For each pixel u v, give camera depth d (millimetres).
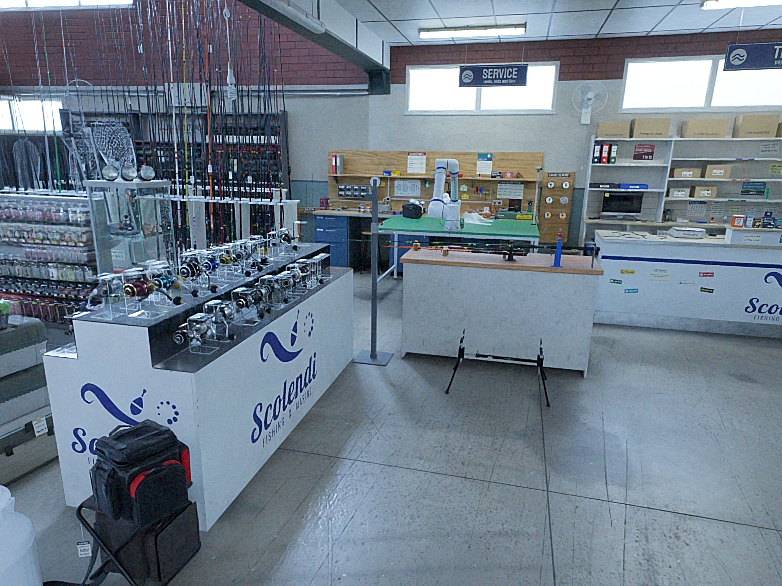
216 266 2932
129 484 1962
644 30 6485
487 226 6363
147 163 8629
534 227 6330
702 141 6890
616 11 5640
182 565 2283
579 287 4122
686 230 5572
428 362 4550
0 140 9541
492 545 2442
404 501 2734
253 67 8094
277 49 7936
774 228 5120
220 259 3036
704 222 6972
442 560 2347
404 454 3156
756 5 5114
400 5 5469
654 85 6938
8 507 1881
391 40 7148
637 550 2436
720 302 5373
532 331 4300
